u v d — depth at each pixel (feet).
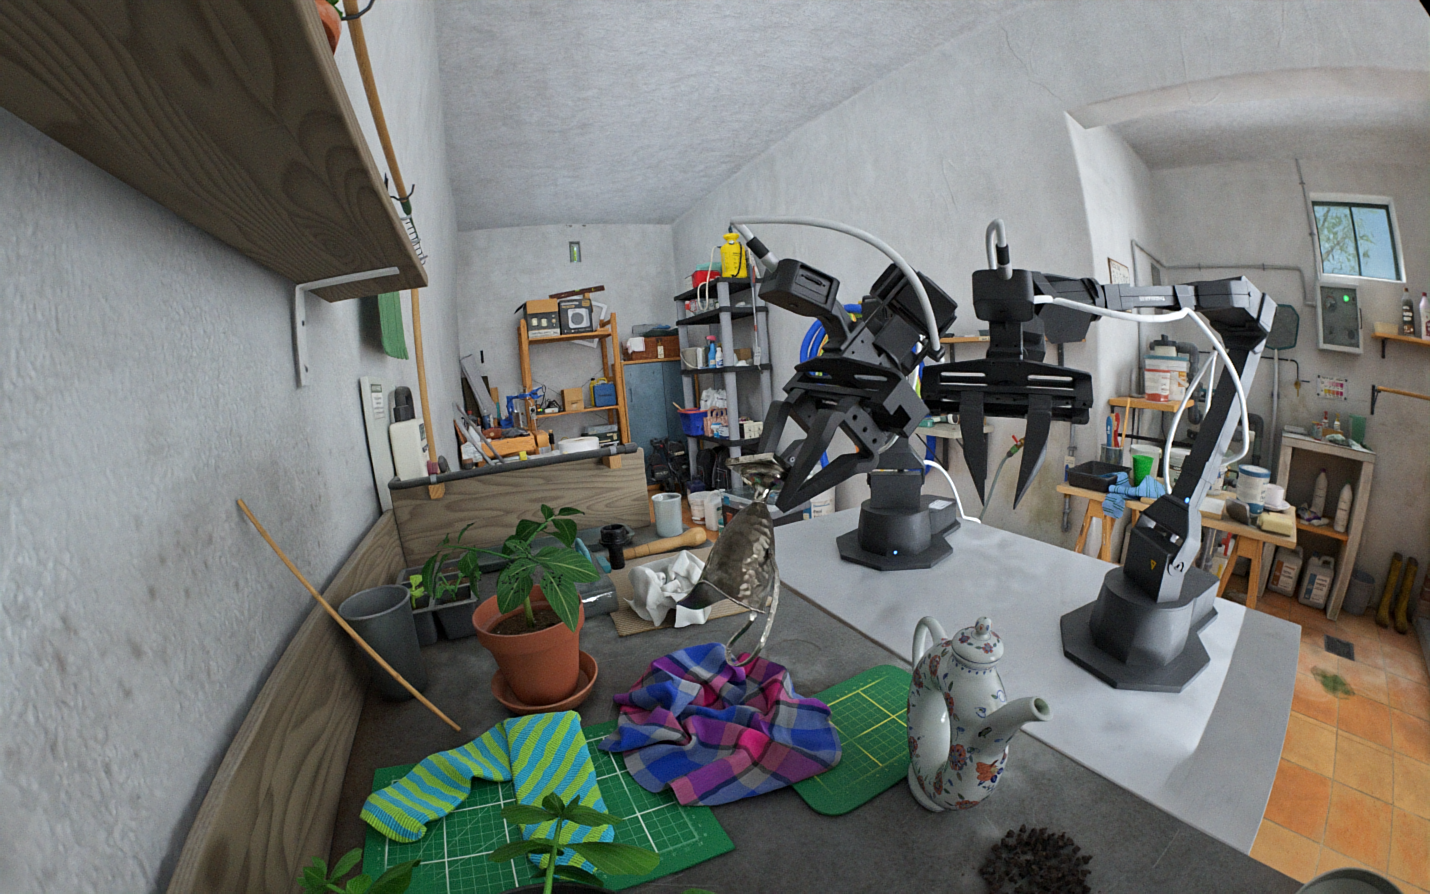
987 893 0.628
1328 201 2.403
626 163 10.373
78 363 0.356
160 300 0.608
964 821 0.835
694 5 4.647
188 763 0.489
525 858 0.844
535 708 1.344
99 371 0.420
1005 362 1.101
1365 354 2.478
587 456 2.857
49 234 0.212
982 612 1.877
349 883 0.331
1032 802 0.821
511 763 1.111
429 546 2.707
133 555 0.505
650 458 15.222
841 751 1.121
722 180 12.014
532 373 15.131
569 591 1.177
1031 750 0.987
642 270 15.998
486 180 9.870
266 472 1.203
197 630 0.680
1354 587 2.732
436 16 3.868
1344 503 2.937
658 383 15.639
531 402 13.688
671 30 5.246
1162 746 0.863
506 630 1.463
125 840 0.228
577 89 6.717
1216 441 1.071
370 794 0.977
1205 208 4.919
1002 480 6.597
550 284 14.811
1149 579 1.257
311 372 1.708
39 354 0.250
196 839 0.354
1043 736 1.101
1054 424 5.606
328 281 1.485
